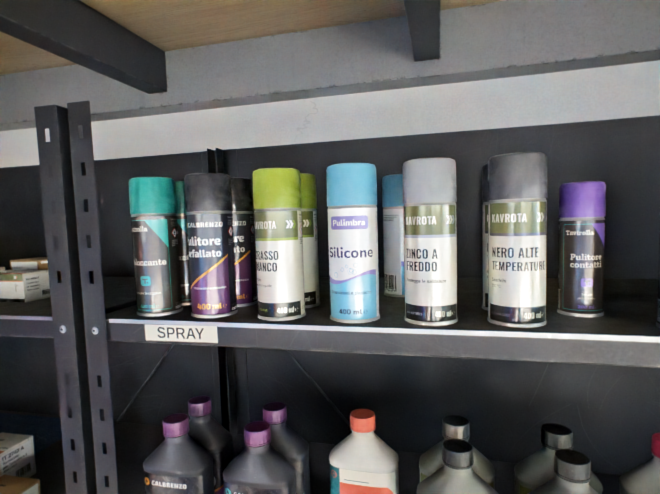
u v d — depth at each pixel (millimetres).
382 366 984
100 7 788
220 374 1056
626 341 457
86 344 630
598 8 775
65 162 622
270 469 611
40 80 1089
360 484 642
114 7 789
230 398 1057
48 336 652
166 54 995
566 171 855
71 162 633
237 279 677
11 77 1110
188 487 640
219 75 967
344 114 974
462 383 942
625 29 768
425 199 517
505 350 488
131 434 1101
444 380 952
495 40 821
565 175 856
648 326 493
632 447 870
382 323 546
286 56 925
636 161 824
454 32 837
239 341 571
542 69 837
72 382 642
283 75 930
